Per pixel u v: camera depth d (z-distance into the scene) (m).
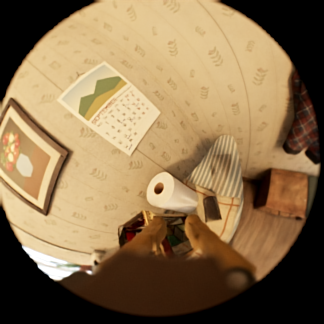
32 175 0.125
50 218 0.157
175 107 0.503
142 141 0.407
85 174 0.276
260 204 0.350
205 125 0.521
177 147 0.544
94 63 0.211
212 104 0.359
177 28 0.114
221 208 0.251
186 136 0.586
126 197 0.386
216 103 0.339
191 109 0.476
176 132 0.526
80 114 0.234
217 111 0.374
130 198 0.399
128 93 0.327
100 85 0.252
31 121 0.106
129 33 0.162
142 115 0.381
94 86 0.239
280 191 0.201
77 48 0.130
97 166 0.304
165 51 0.224
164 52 0.230
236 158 0.310
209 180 0.363
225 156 0.361
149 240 0.058
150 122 0.408
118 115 0.321
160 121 0.452
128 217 0.399
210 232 0.052
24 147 0.098
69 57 0.130
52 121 0.175
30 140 0.116
